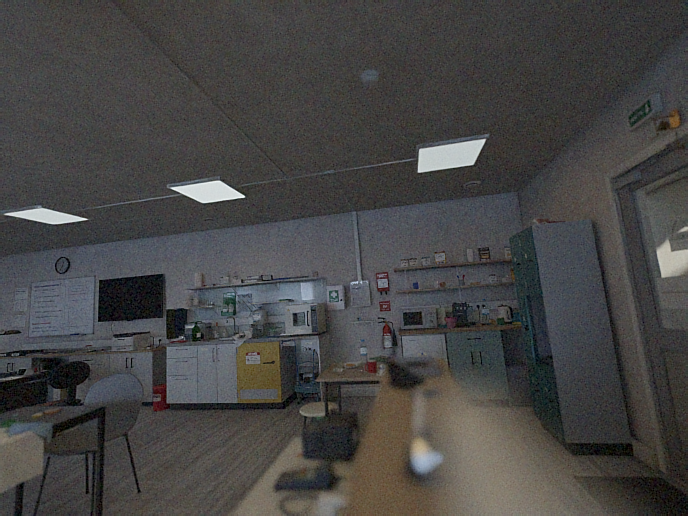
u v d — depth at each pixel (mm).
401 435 617
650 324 2228
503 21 1604
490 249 4403
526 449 2670
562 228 2738
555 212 3410
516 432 3000
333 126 2452
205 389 4334
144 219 4474
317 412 2584
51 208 3732
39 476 2804
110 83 1836
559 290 2686
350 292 4720
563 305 2667
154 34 1536
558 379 2611
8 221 4109
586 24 1659
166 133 2386
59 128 2230
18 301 5939
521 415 3394
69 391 3282
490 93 2181
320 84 1970
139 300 5322
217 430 3582
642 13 1615
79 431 2426
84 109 2047
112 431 2419
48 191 3289
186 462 2870
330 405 2735
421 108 2299
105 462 2985
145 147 2563
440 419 682
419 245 4602
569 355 2615
